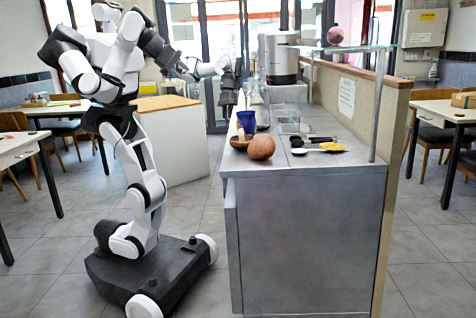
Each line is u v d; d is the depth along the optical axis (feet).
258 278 4.112
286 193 3.673
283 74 7.229
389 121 3.479
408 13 12.947
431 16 12.926
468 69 12.007
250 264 4.036
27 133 7.617
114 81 3.479
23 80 12.244
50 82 13.894
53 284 6.027
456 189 8.872
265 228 3.844
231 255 4.003
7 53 11.522
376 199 3.682
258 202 3.720
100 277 5.349
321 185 3.630
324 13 13.457
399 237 6.896
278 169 3.569
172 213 8.373
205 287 5.758
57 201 8.215
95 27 13.762
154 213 5.464
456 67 12.699
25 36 12.487
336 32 4.205
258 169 3.576
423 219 7.519
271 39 7.057
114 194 9.645
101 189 10.039
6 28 11.522
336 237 3.873
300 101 7.335
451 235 6.874
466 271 5.820
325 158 3.793
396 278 5.738
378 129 3.791
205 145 10.279
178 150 9.753
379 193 3.654
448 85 13.259
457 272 5.807
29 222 8.291
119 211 8.617
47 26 13.777
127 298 5.127
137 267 5.547
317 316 4.325
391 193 3.645
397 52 13.829
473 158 7.136
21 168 11.953
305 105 6.921
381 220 3.811
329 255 3.968
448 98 9.662
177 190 9.696
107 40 4.084
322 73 6.600
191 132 9.856
